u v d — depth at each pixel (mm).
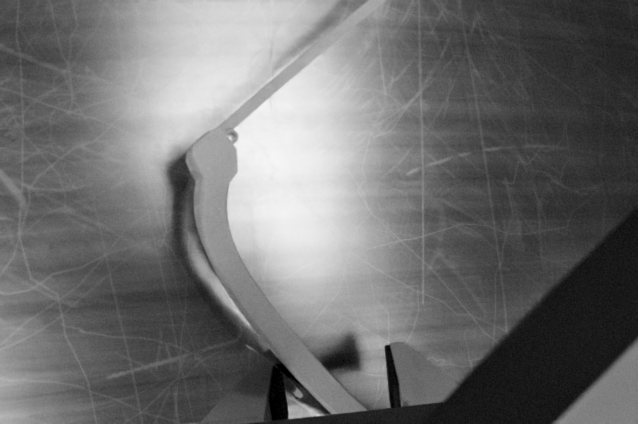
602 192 314
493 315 307
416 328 296
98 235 248
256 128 259
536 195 303
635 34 304
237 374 275
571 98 300
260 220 267
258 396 230
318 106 265
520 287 309
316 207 273
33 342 247
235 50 251
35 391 251
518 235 304
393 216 284
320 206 273
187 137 252
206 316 267
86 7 230
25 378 249
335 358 287
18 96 228
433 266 293
